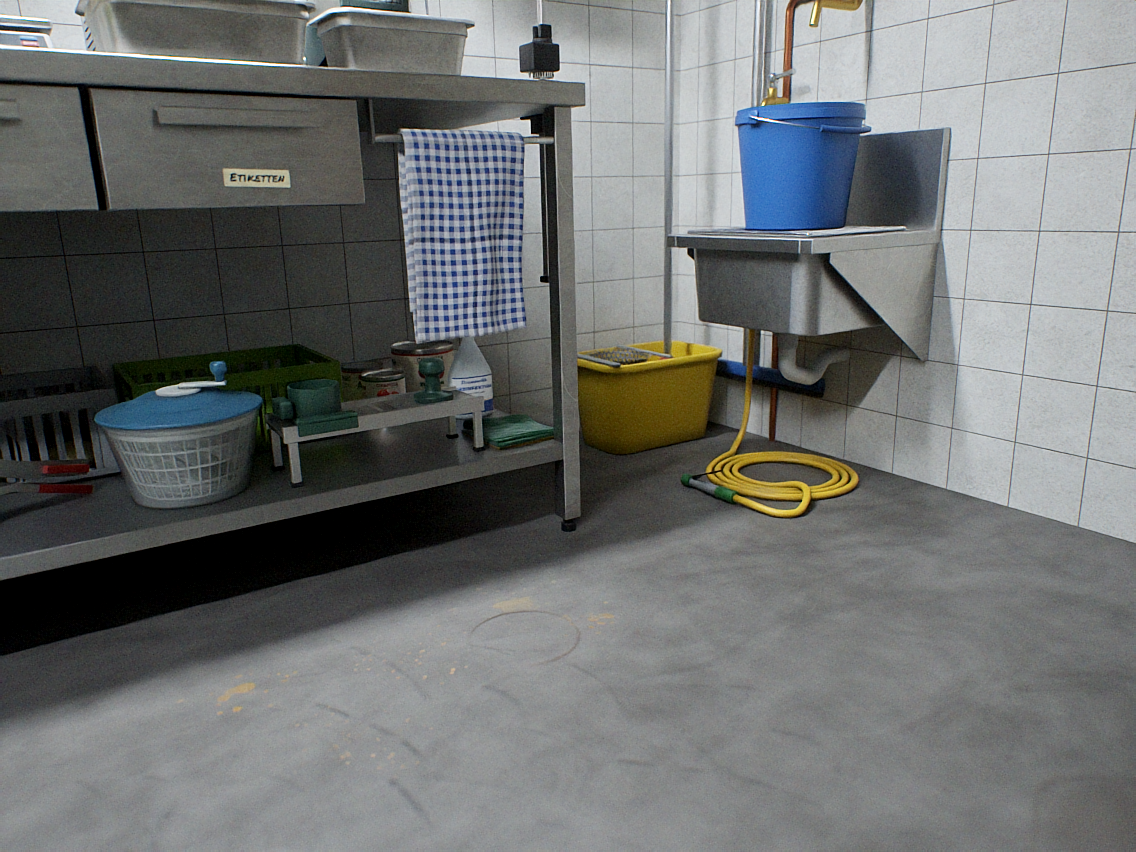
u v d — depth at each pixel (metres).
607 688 1.258
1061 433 1.806
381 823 0.999
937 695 1.223
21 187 1.200
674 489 2.100
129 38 1.256
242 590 1.612
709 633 1.408
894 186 2.017
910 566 1.639
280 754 1.129
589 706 1.215
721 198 2.524
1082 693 1.221
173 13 1.274
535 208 2.409
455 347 2.361
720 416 2.678
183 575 1.685
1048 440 1.831
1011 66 1.775
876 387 2.174
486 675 1.301
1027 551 1.695
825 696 1.226
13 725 1.213
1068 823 0.975
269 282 2.059
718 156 2.508
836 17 2.103
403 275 2.238
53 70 1.167
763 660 1.323
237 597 1.584
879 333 2.141
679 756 1.103
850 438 2.268
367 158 2.127
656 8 2.494
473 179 1.546
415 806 1.025
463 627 1.449
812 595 1.531
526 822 0.994
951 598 1.509
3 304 1.783
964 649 1.342
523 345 2.477
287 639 1.426
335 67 1.498
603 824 0.988
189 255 1.953
